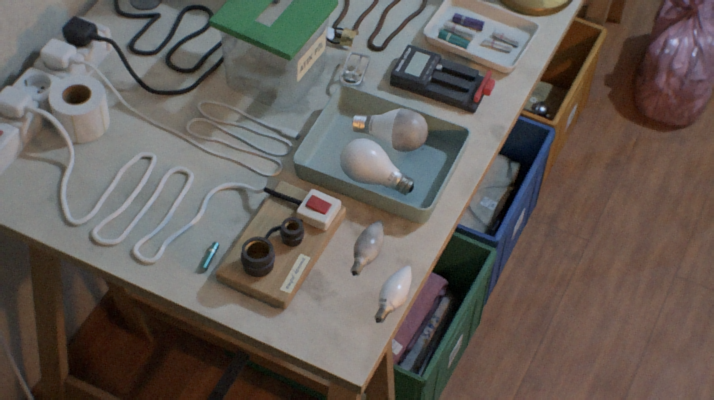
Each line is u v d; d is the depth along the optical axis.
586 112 2.814
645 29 2.993
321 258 1.605
